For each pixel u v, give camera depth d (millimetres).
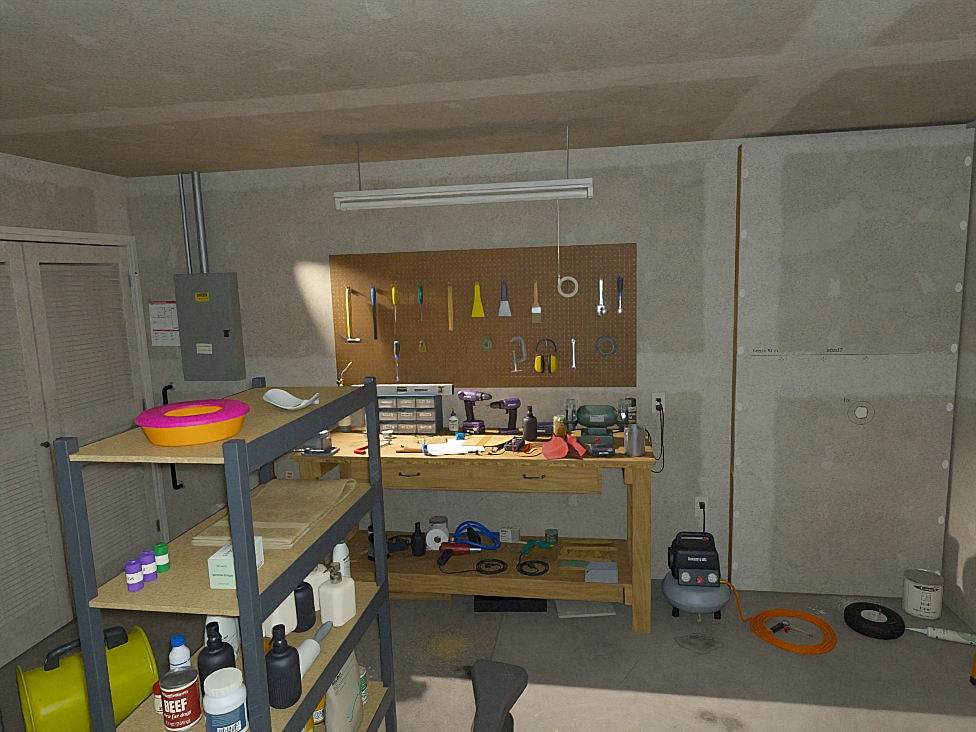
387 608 1992
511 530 3575
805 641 2991
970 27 1782
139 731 1369
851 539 3330
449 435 3509
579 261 3417
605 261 3395
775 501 3364
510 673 1305
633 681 2740
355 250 3636
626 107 2535
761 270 3203
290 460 3903
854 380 3210
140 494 3887
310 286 3712
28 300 3127
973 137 2966
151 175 3743
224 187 3706
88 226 3501
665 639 3043
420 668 2880
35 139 2751
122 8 1484
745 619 3167
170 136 2777
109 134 2705
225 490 4008
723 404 3434
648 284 3402
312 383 3802
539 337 3514
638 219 3361
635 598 3089
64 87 2053
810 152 3086
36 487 3182
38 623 3169
